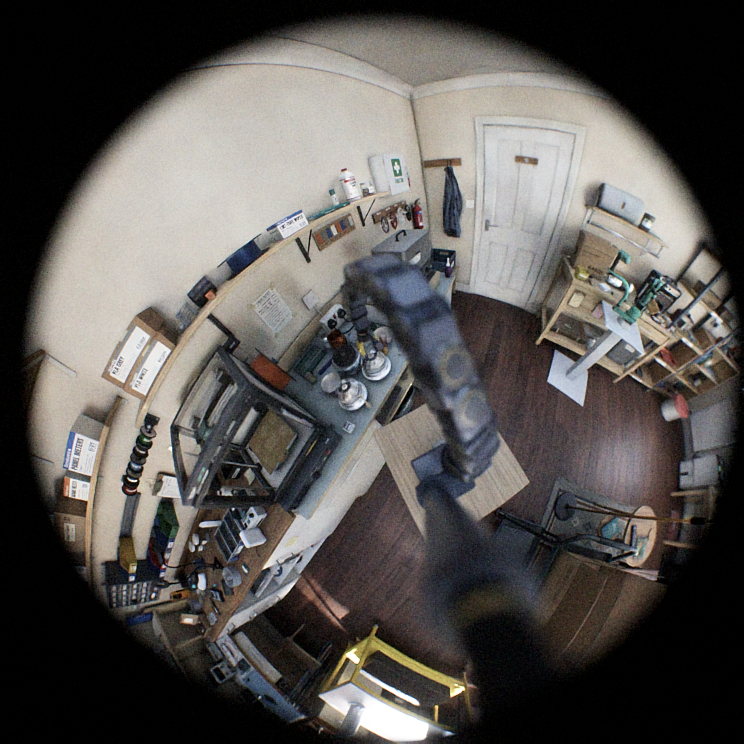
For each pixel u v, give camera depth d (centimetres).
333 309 91.5
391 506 120.1
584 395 110.5
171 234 23.1
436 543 7.2
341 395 63.3
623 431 76.9
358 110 35.7
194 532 49.7
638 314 40.4
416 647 43.6
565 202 60.4
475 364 162.8
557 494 84.2
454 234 150.8
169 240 23.6
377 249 68.5
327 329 92.5
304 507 54.8
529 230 104.4
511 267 149.2
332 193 57.6
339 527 117.7
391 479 131.4
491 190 94.0
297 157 39.5
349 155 55.2
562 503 77.5
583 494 73.5
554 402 121.1
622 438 74.9
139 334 19.5
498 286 179.9
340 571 95.6
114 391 20.0
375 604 74.9
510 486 42.5
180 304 36.6
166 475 39.0
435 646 41.5
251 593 47.9
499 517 83.8
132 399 26.7
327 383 78.5
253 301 62.8
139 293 22.0
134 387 20.4
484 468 28.8
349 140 48.3
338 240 85.1
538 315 164.9
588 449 89.0
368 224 96.3
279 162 36.2
